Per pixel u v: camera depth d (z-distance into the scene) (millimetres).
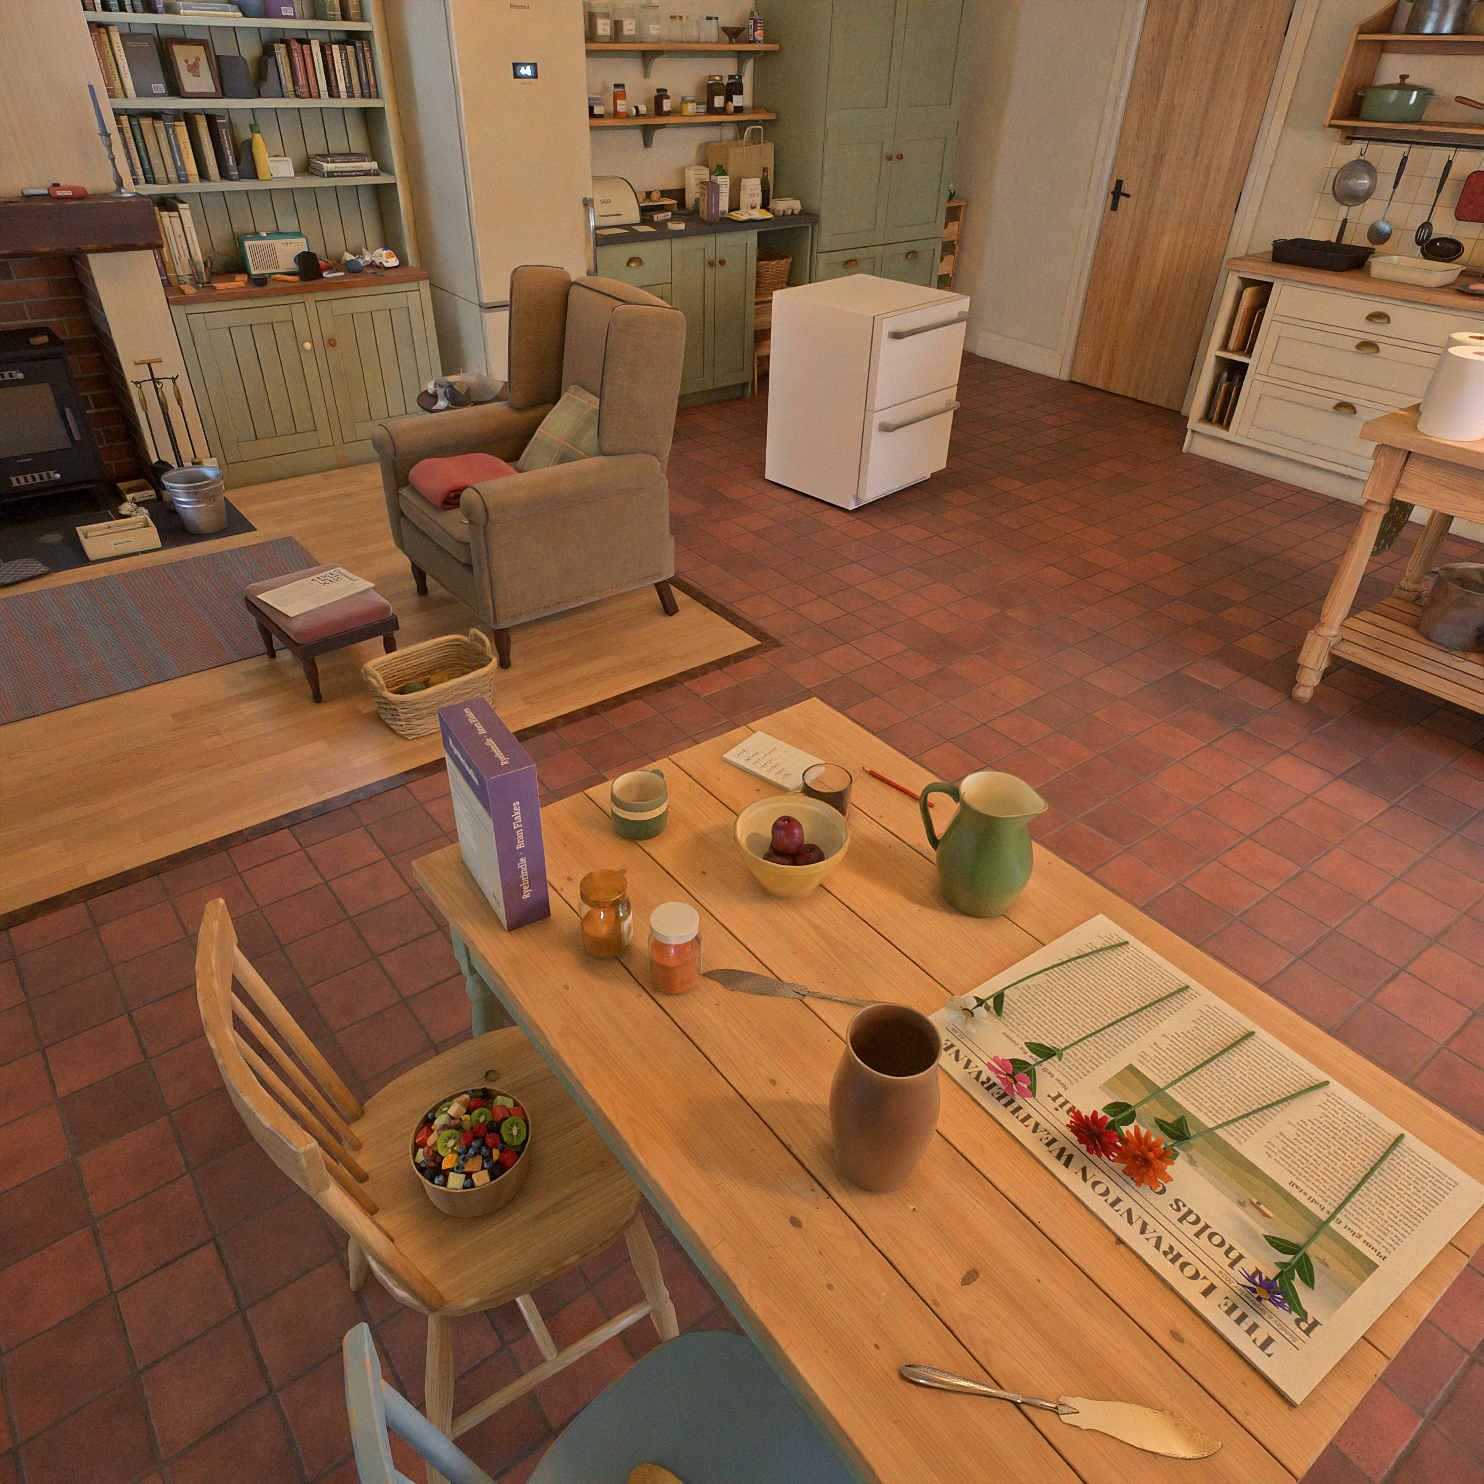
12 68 3722
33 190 3835
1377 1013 2408
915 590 4112
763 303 6101
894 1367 1034
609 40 5118
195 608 3826
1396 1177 1216
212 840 2788
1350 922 2647
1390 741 3318
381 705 3193
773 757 1850
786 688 3491
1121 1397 1020
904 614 3945
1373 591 4188
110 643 3606
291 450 4839
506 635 3475
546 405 3886
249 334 4527
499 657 3529
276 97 4415
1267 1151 1237
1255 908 2678
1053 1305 1088
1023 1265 1120
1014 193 6398
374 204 4940
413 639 3696
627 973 1439
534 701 3387
